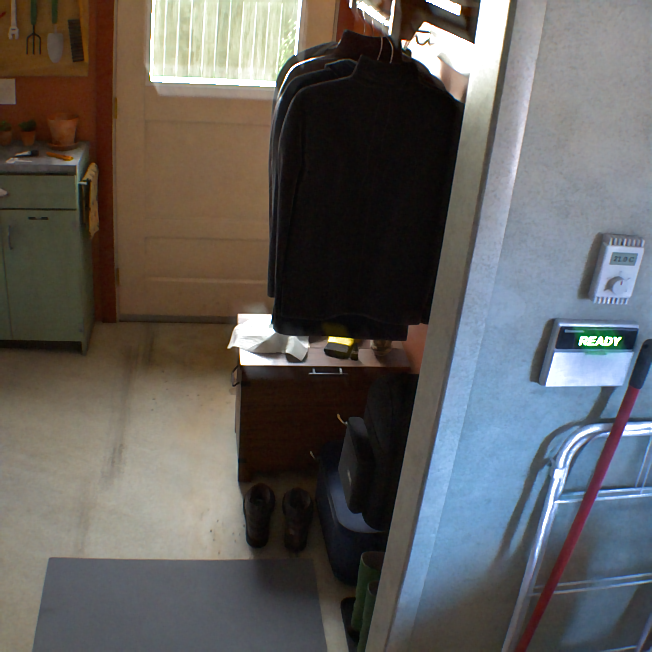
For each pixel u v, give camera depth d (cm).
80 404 307.7
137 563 236.5
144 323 370.5
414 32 170.9
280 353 261.5
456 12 129.9
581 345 125.6
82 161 311.3
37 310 323.6
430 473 136.4
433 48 237.4
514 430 135.9
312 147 187.9
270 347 260.2
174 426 302.6
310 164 190.1
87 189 320.1
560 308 124.6
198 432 301.0
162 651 207.6
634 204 117.1
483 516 145.6
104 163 329.4
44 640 204.2
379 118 187.9
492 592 157.7
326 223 198.8
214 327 374.2
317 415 268.2
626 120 109.9
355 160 196.0
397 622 156.2
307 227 198.0
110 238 346.8
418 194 197.5
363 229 206.5
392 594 156.1
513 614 151.5
